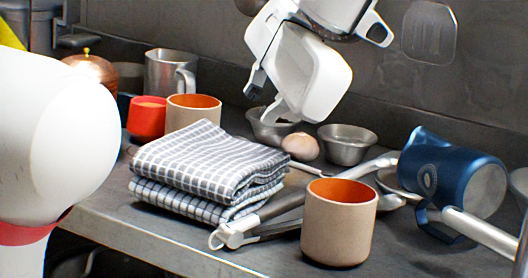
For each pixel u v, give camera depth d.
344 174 1.022
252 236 0.970
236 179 0.967
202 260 0.928
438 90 1.320
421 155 1.006
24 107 0.556
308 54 0.937
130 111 1.244
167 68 1.329
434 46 1.233
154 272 1.352
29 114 0.554
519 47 1.239
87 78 0.591
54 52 1.354
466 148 0.980
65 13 1.315
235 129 1.368
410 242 1.010
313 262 0.932
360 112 1.370
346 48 1.389
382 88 1.370
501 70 1.261
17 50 0.612
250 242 0.957
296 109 0.933
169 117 1.193
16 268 0.639
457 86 1.303
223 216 0.971
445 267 0.954
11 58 0.590
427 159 0.996
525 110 1.255
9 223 0.594
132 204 1.034
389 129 1.349
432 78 1.321
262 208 0.962
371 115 1.361
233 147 1.082
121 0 1.619
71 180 0.572
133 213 1.009
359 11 0.947
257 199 1.028
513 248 0.869
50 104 0.556
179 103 1.242
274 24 1.032
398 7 1.325
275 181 1.068
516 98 1.258
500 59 1.258
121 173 1.130
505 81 1.261
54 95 0.560
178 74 1.336
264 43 1.032
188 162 0.995
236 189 0.969
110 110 0.593
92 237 1.012
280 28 1.019
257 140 1.312
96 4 1.655
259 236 0.958
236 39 1.500
